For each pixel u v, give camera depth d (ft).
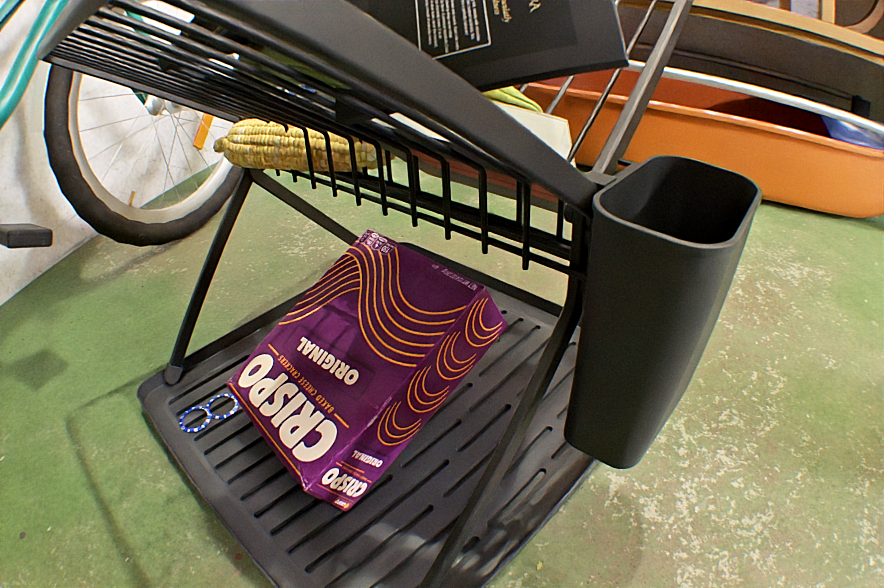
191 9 0.385
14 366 1.888
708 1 2.385
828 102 3.395
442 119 0.485
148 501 1.331
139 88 1.304
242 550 1.212
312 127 1.204
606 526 1.221
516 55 0.621
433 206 1.203
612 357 0.789
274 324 2.078
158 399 1.705
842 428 1.303
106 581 1.052
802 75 3.415
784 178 2.616
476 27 0.646
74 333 2.116
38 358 1.946
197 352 1.864
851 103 2.959
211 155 4.068
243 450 1.523
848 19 2.872
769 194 2.733
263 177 1.764
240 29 0.430
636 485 1.322
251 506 1.326
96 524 1.223
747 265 2.250
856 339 1.667
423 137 0.801
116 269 2.645
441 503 1.329
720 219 0.881
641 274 0.682
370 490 1.391
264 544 1.212
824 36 2.122
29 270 2.595
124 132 3.166
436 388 1.357
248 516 1.293
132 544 1.183
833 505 1.064
